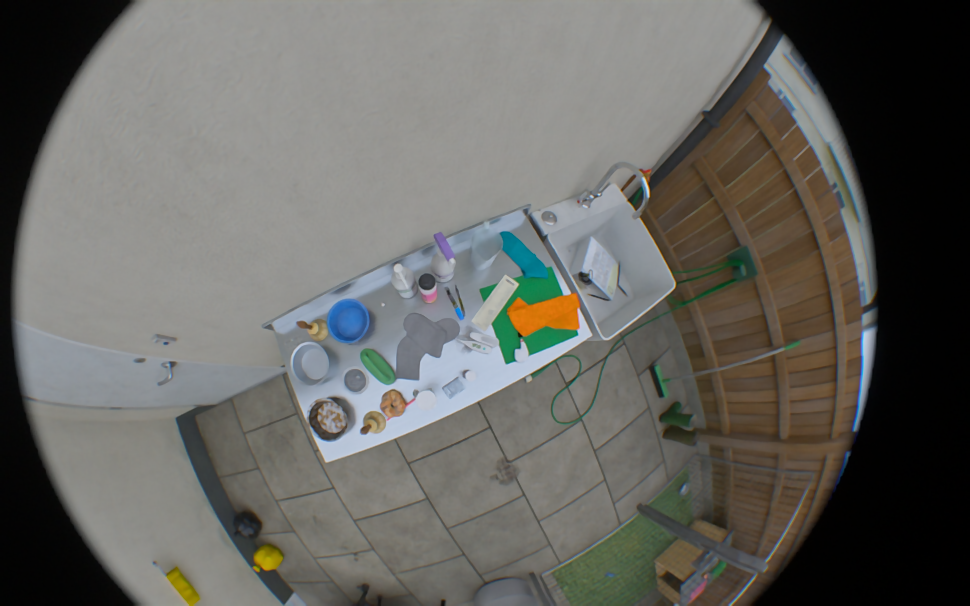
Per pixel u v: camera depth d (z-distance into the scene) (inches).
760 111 13.54
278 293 28.39
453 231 35.97
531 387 67.11
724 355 46.87
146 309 15.23
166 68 3.63
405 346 35.85
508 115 18.65
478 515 58.50
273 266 23.33
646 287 46.33
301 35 6.96
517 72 14.27
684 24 7.40
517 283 37.96
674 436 56.66
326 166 16.22
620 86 17.45
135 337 16.42
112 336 13.05
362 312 36.86
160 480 32.68
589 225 45.88
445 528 57.41
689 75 15.18
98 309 9.56
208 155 9.78
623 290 50.49
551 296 37.60
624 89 17.96
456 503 59.47
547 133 22.72
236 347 35.09
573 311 37.02
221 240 16.17
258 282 24.16
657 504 55.68
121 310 12.39
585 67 14.62
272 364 53.28
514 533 56.69
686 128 29.39
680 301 56.37
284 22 5.79
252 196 14.70
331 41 8.08
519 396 66.57
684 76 15.50
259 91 8.57
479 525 57.65
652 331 70.58
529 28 10.48
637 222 42.34
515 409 65.77
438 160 21.17
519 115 19.03
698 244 47.89
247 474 58.61
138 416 33.88
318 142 13.98
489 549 55.36
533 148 24.56
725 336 45.85
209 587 19.75
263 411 64.07
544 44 11.97
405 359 35.45
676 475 56.19
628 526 54.66
